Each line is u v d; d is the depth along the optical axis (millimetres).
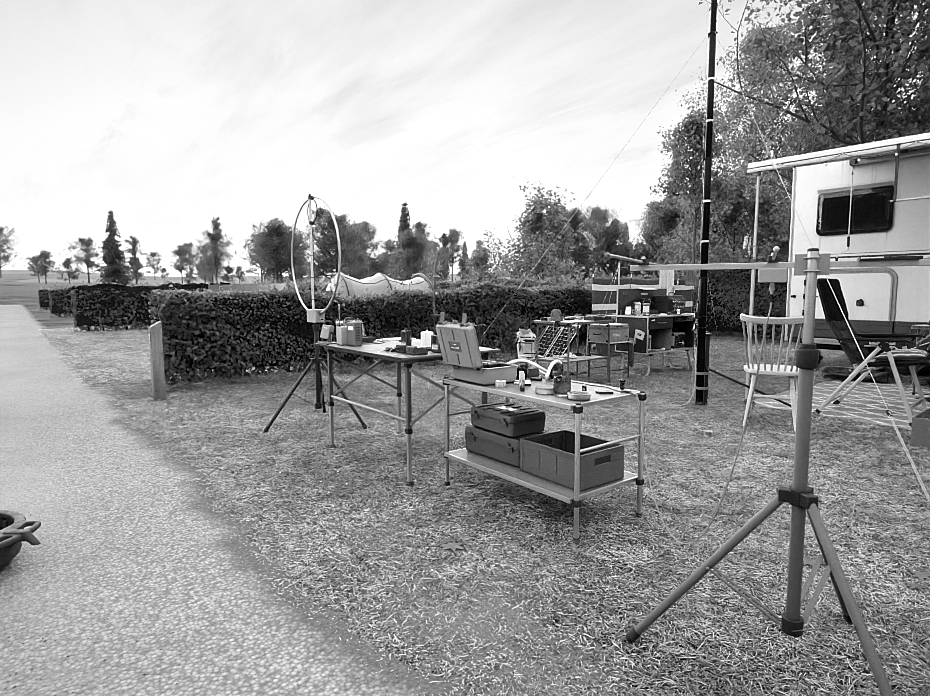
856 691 1566
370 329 7828
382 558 2351
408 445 3186
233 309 6651
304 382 6730
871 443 4003
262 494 3074
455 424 4658
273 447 3940
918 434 3921
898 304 6486
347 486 3209
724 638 1805
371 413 5073
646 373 7266
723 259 15878
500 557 2346
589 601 2022
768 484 3203
